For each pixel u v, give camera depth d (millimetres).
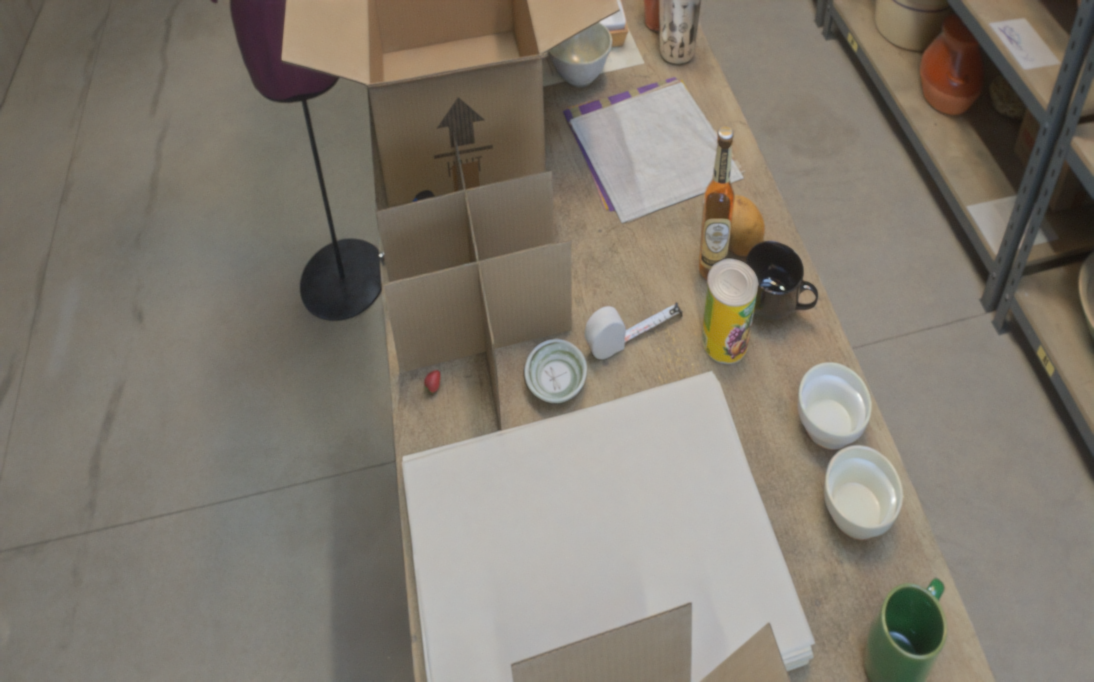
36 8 3657
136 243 2795
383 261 1474
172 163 3015
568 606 1076
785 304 1303
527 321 1333
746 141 1595
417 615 1114
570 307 1335
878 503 1154
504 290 1284
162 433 2357
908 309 2449
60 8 3700
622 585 1087
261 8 1993
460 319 1299
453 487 1182
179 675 1964
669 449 1195
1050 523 2038
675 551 1109
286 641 2001
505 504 1163
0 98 3290
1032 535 2024
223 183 2934
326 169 2938
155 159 3035
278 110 3144
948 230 2617
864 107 2970
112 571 2124
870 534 1096
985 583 1966
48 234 2852
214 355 2505
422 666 1075
